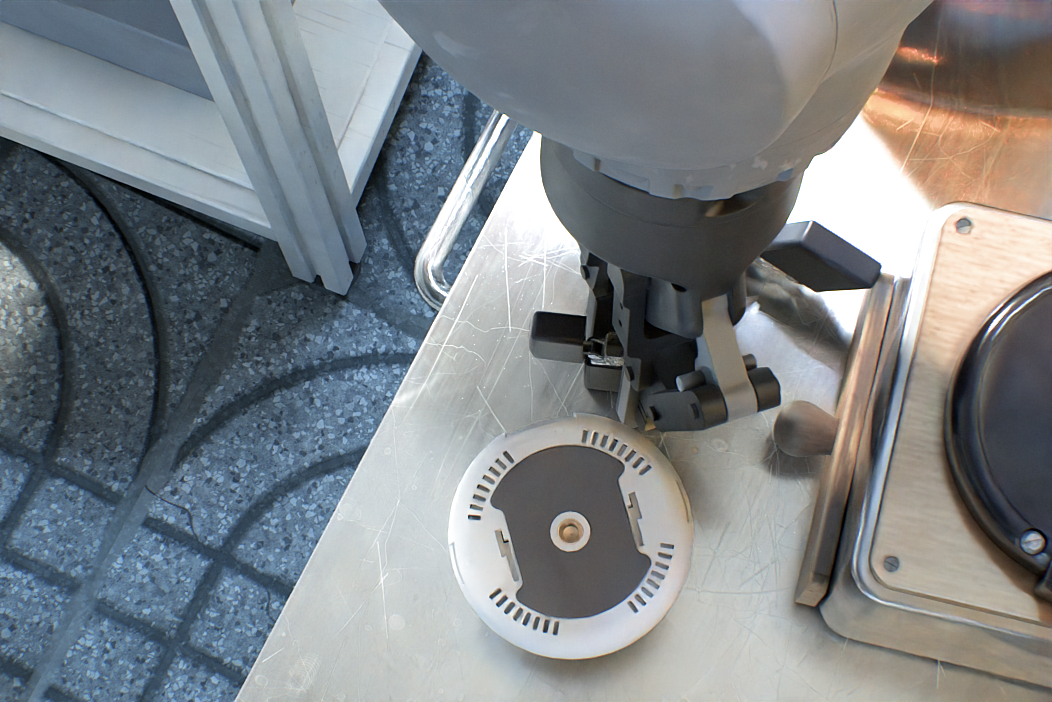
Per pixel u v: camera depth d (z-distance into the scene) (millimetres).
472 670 845
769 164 637
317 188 1497
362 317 1744
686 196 659
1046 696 838
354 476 860
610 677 843
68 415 1735
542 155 712
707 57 517
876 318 818
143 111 1623
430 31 544
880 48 605
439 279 977
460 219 982
